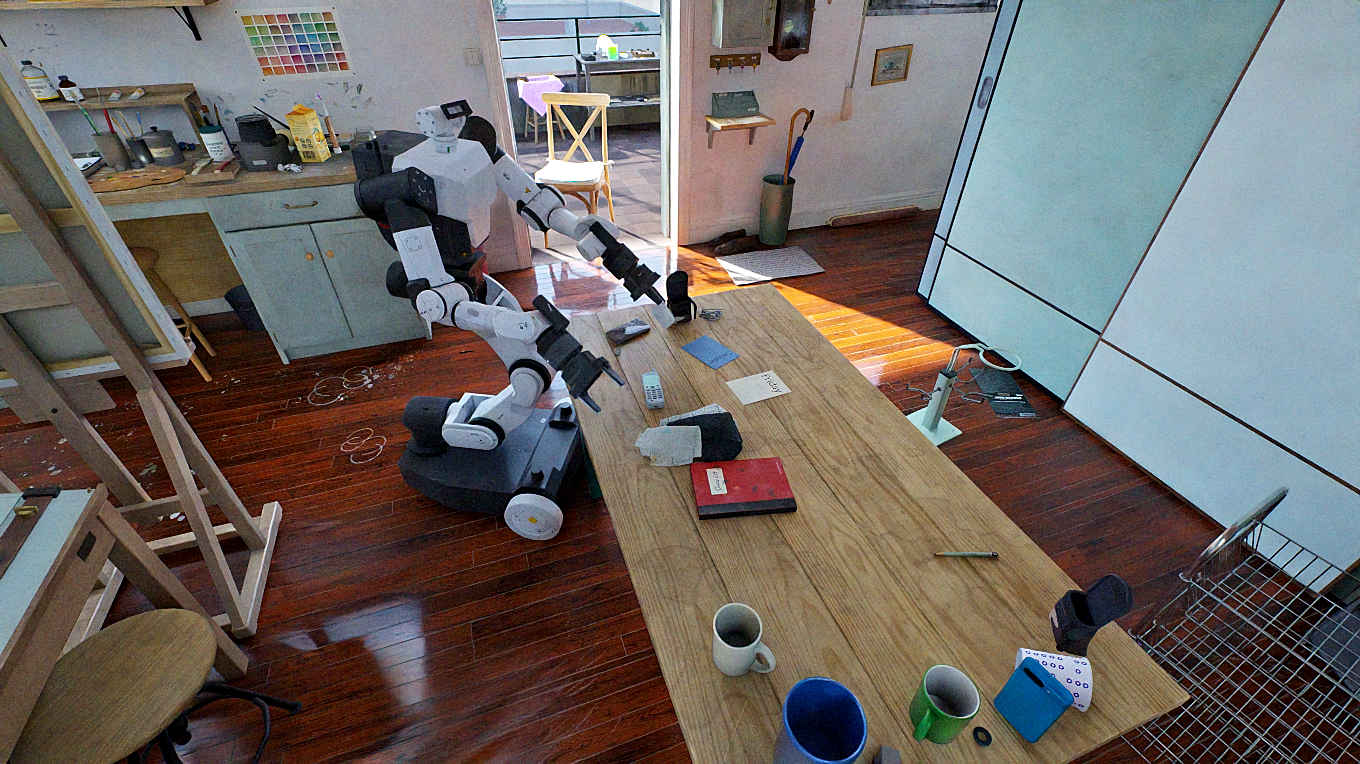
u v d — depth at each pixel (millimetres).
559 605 1875
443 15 2874
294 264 2628
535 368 1879
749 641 1001
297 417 2585
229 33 2644
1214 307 2015
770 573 1120
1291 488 1912
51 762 1046
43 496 1207
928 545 1175
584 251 1632
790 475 1324
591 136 6059
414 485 2177
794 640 1014
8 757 952
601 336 1774
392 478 2303
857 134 4055
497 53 3035
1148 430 2310
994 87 2686
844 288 3589
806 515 1233
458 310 1426
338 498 2219
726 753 872
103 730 1089
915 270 3794
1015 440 2515
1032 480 2329
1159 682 963
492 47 3009
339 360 2932
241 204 2425
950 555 1152
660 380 1602
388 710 1616
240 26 2640
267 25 2669
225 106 2788
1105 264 2370
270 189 2428
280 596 1890
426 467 2121
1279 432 1913
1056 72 2403
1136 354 2295
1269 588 1951
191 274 3104
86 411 1569
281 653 1741
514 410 2014
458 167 1500
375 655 1739
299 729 1576
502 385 2783
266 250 2556
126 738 1078
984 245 2920
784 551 1160
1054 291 2608
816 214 4299
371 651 1748
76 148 2691
